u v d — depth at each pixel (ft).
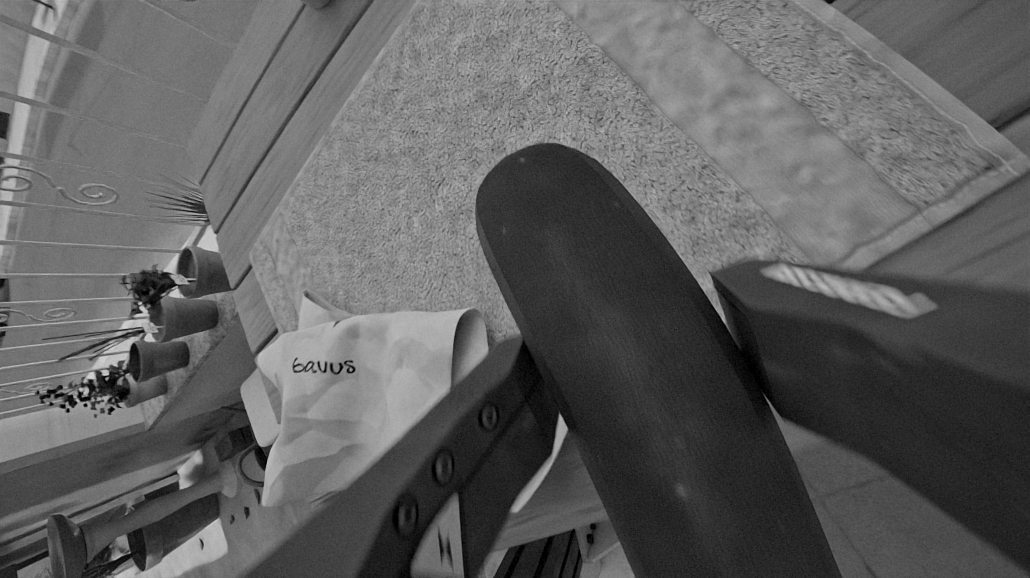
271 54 0.982
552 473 0.572
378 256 0.742
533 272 0.227
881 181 0.367
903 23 0.362
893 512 1.973
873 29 0.375
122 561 5.056
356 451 0.748
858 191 0.377
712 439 0.165
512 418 0.223
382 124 0.737
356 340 0.713
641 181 0.493
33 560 6.556
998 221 0.330
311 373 0.703
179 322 2.590
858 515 2.055
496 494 0.204
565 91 0.545
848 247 0.382
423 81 0.683
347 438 0.737
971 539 1.804
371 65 0.756
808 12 0.395
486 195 0.283
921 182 0.351
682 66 0.464
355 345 0.716
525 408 0.232
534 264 0.228
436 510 0.169
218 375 3.964
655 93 0.481
